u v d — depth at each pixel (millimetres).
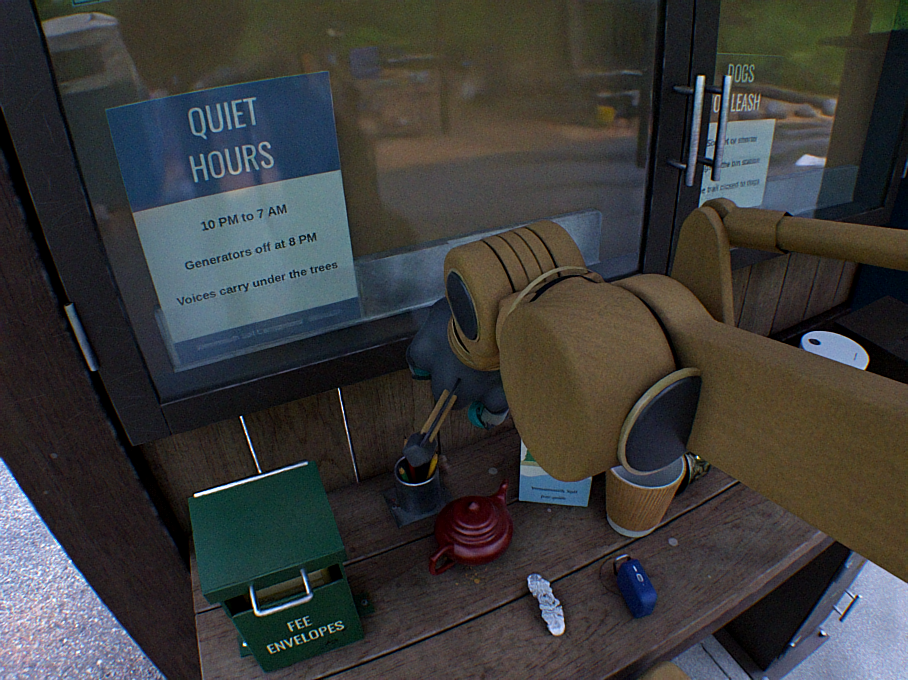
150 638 705
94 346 458
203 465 677
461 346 391
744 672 1273
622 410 208
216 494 509
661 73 583
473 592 630
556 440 233
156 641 713
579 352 208
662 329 225
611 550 669
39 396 492
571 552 671
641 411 206
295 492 517
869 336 858
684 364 219
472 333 319
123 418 501
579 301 230
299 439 722
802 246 200
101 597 636
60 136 372
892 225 1061
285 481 526
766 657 1239
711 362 203
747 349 188
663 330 225
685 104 614
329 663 554
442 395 432
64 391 502
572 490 721
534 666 542
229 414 551
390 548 695
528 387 249
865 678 1201
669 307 227
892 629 1302
